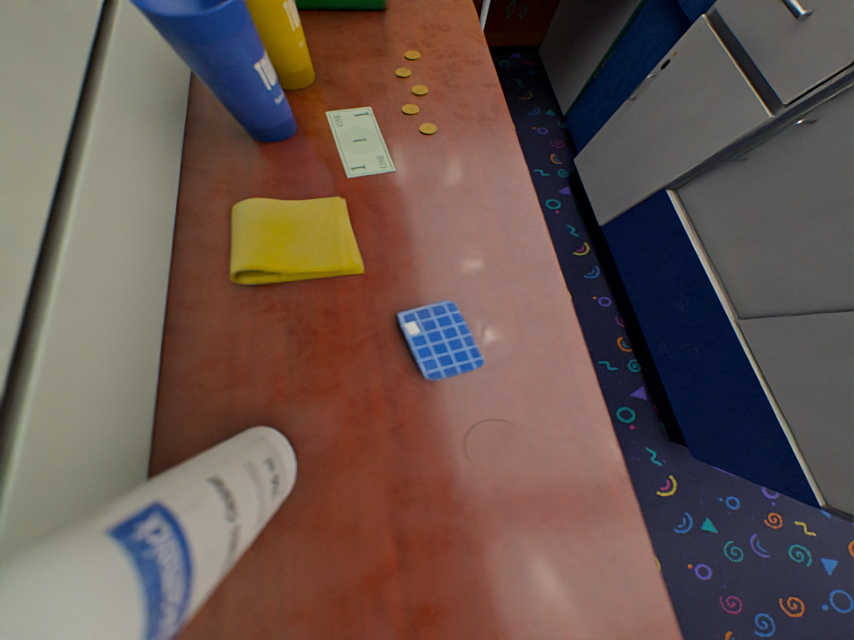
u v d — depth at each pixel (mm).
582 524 180
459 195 251
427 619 163
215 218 235
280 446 175
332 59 295
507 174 259
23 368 133
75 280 155
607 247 1190
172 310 211
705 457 877
